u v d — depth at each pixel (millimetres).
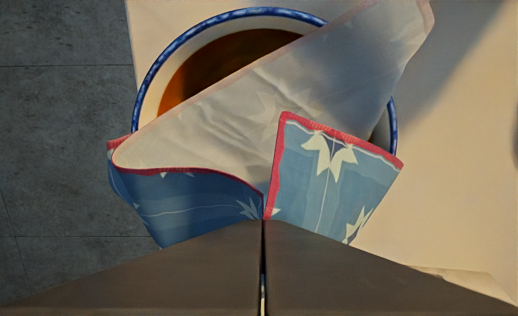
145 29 213
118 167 151
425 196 247
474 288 248
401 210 251
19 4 1075
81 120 1200
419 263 267
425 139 232
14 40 1113
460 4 203
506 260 264
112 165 167
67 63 1133
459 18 206
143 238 1363
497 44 210
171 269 51
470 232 256
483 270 267
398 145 234
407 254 264
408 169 240
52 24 1092
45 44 1114
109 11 1073
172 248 68
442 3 203
